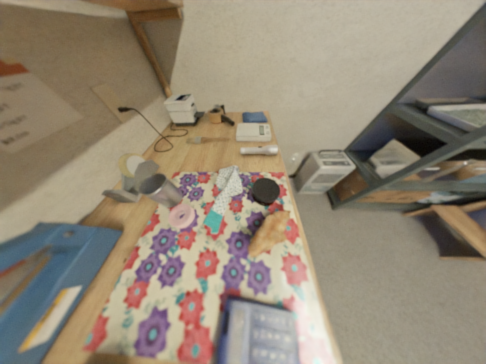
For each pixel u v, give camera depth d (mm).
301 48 538
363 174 855
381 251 919
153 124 597
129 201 359
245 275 241
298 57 563
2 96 225
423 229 1001
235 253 267
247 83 659
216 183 393
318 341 186
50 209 283
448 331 668
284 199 346
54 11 286
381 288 791
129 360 184
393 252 911
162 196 288
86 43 344
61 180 299
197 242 285
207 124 676
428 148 651
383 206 1058
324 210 1151
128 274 252
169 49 560
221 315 208
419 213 996
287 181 389
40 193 269
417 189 757
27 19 251
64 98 303
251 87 674
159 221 324
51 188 284
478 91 642
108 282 246
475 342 641
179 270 252
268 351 173
